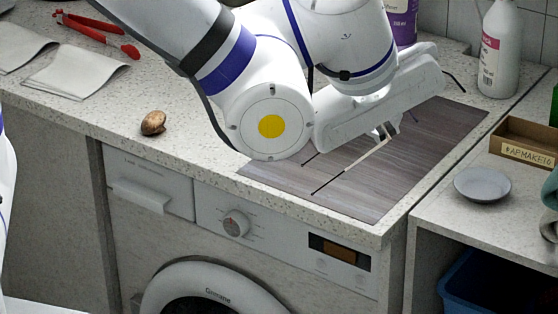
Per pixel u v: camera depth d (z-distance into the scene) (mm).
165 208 1884
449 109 1833
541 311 2007
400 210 1585
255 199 1656
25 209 2116
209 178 1698
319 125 1398
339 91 1377
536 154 1665
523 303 2044
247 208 1754
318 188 1636
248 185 1651
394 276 1621
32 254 2179
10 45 2055
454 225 1551
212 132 1784
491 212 1577
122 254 2036
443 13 2053
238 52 1139
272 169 1683
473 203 1597
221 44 1124
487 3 1985
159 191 1872
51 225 2085
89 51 1996
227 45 1131
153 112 1774
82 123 1831
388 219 1567
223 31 1125
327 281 1727
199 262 1884
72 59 1983
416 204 1609
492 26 1804
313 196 1618
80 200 1985
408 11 1958
